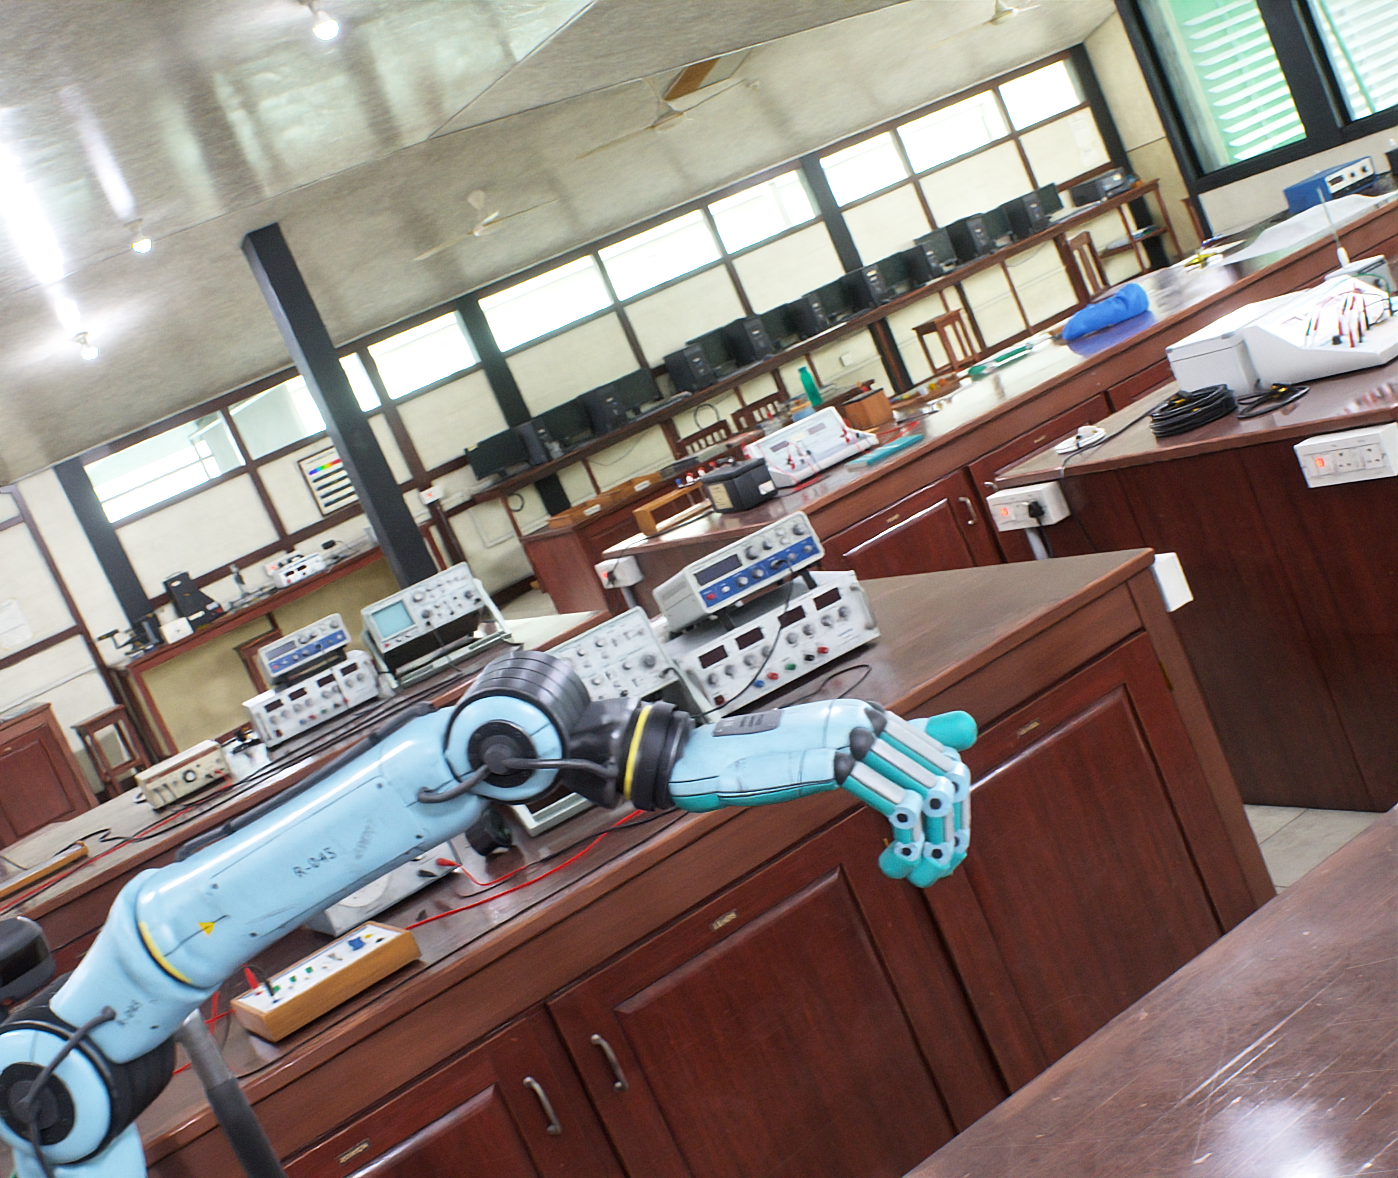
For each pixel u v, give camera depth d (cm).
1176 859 313.7
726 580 323.3
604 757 107.3
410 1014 252.1
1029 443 583.9
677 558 606.7
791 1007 277.8
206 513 1314.5
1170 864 313.0
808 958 279.5
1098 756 306.9
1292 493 371.3
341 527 1359.7
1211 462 386.5
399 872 296.0
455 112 986.3
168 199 863.0
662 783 107.3
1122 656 310.4
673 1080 268.2
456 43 793.2
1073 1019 302.0
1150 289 724.4
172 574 1267.3
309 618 1341.1
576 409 1429.5
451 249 1277.9
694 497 990.2
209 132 749.6
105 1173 125.9
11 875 506.2
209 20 575.1
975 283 1635.6
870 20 1277.9
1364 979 145.2
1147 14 968.9
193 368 1224.2
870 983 284.4
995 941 296.4
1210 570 401.4
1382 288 439.4
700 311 1506.7
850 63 1358.3
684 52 980.1
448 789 109.9
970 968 293.2
